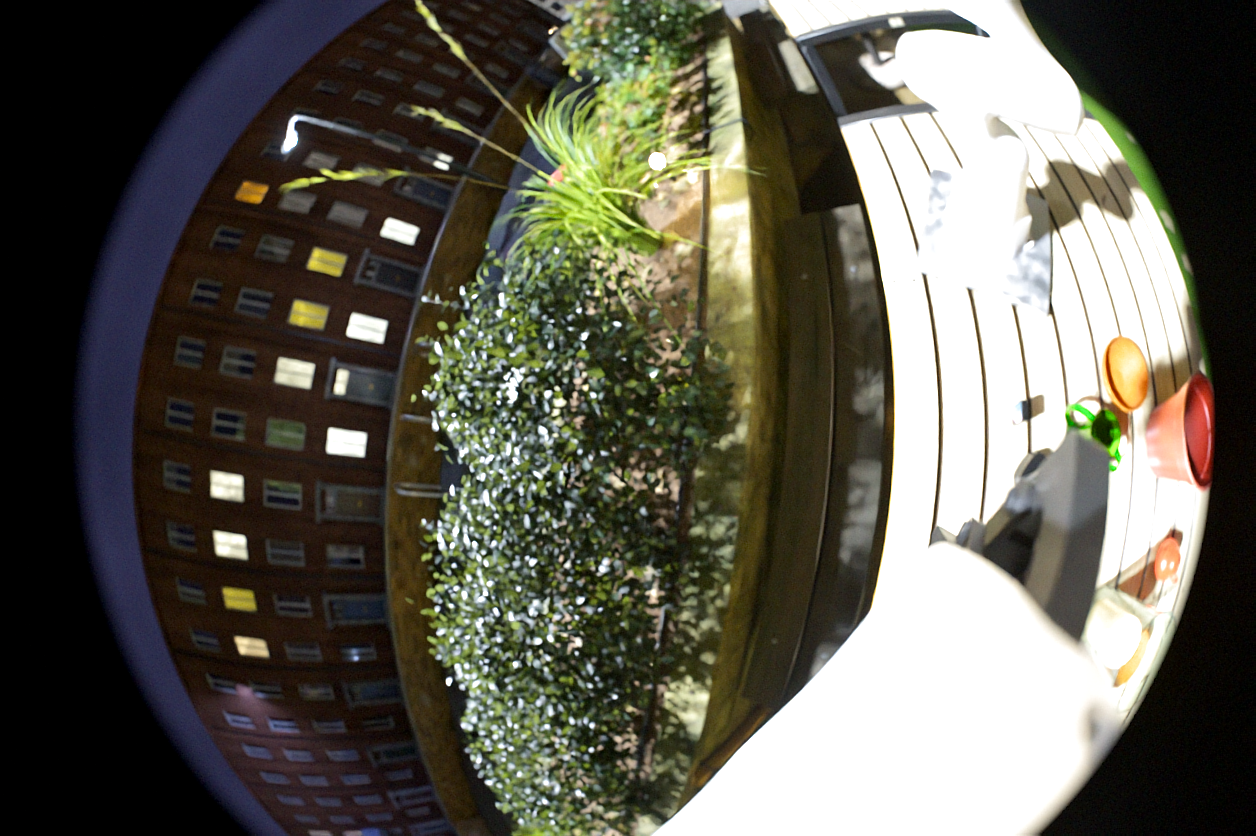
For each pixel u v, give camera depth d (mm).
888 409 1051
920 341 445
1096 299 174
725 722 847
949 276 392
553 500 700
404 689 3829
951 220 370
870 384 747
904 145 433
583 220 957
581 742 702
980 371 367
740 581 752
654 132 974
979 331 369
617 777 639
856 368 777
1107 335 164
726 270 856
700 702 706
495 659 647
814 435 839
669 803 664
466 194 4812
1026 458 290
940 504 395
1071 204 168
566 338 745
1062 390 250
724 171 896
